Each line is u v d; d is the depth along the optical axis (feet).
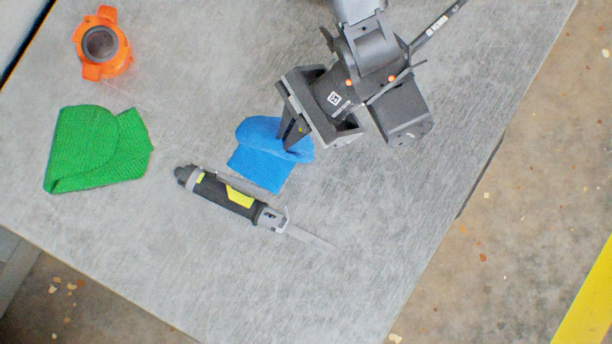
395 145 5.789
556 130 9.566
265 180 6.523
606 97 9.592
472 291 9.432
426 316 9.414
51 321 9.431
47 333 9.421
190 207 6.551
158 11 6.671
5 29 6.486
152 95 6.619
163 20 6.665
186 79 6.628
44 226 6.545
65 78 6.633
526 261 9.455
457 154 6.572
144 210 6.551
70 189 6.524
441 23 6.619
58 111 6.614
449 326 9.404
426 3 6.664
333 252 6.518
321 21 6.658
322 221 6.537
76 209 6.554
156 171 6.573
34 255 9.353
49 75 6.636
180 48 6.647
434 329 9.402
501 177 9.528
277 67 6.631
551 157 9.543
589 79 9.609
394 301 6.487
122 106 6.614
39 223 6.547
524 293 9.428
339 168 6.568
